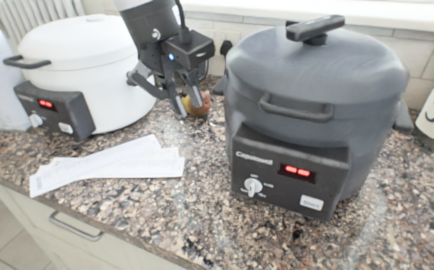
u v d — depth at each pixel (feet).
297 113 0.985
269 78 1.156
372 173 1.734
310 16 2.205
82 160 1.873
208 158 1.877
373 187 1.638
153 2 1.000
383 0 2.462
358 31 2.204
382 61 1.183
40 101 1.803
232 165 1.357
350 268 1.241
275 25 2.445
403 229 1.401
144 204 1.560
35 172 1.791
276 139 1.231
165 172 1.762
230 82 1.368
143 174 1.744
